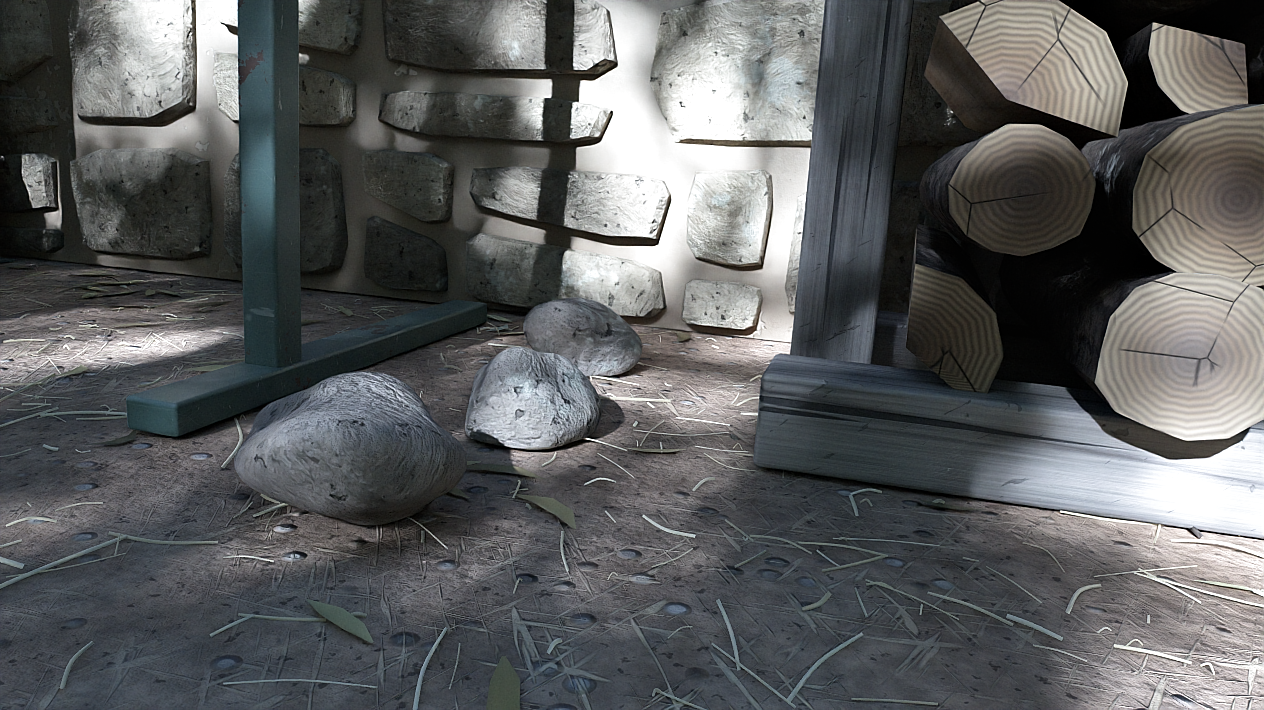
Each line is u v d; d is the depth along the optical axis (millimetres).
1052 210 456
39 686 290
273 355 628
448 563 405
